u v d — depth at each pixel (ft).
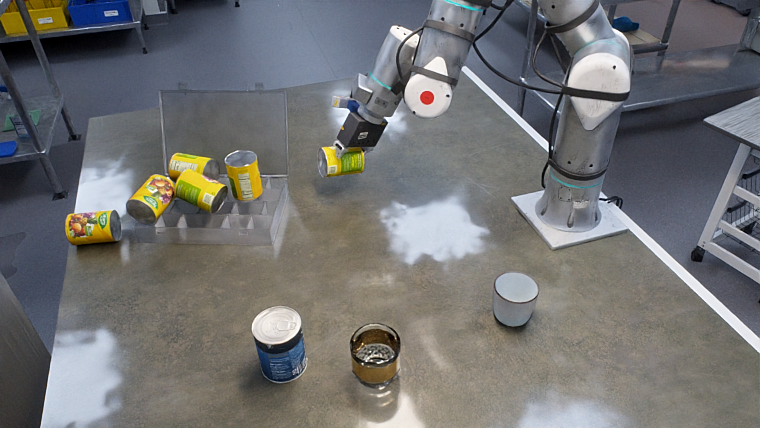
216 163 4.834
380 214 4.781
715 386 3.417
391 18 15.821
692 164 9.889
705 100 11.715
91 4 13.374
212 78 12.989
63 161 10.347
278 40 14.710
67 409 3.377
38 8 13.967
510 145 5.598
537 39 14.436
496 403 3.355
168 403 3.396
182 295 4.089
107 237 4.442
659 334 3.732
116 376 3.554
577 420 3.259
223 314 3.940
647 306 3.925
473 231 4.585
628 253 4.347
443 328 3.806
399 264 4.300
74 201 9.380
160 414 3.339
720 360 3.563
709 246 7.677
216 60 13.782
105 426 3.285
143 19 15.306
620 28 11.984
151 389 3.475
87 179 5.272
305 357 3.554
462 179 5.158
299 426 3.262
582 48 3.967
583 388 3.423
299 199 4.967
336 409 3.343
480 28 15.104
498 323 3.831
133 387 3.489
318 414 3.320
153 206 4.370
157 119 6.148
